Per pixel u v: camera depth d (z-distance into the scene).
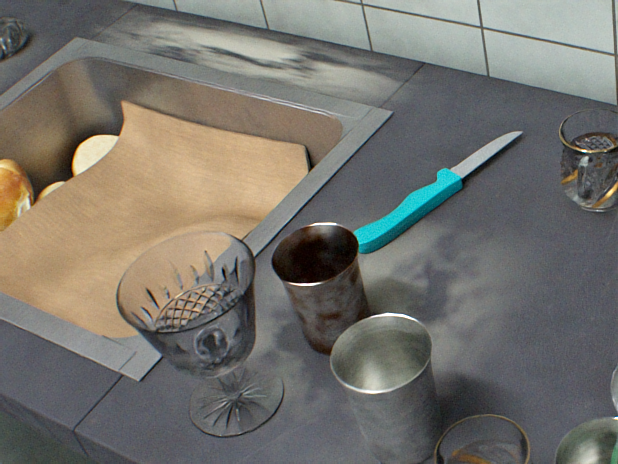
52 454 1.646
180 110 1.237
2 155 1.201
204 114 1.220
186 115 1.238
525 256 0.949
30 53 1.276
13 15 1.354
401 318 0.774
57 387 0.873
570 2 1.038
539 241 0.961
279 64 1.202
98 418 0.846
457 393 0.843
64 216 1.176
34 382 0.878
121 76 1.250
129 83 1.251
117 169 1.256
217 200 1.233
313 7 1.202
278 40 1.240
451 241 0.969
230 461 0.808
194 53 1.236
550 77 1.114
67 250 1.150
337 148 1.075
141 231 1.180
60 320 0.926
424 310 0.910
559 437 0.806
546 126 1.082
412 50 1.177
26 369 0.890
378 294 0.927
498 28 1.101
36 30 1.317
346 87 1.158
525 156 1.049
